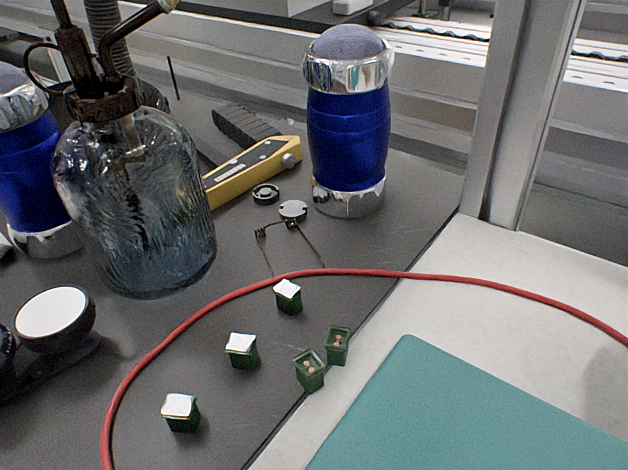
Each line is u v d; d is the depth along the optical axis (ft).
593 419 0.736
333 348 0.806
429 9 4.110
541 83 0.892
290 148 1.341
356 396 0.531
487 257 1.035
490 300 0.938
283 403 0.787
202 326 0.927
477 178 1.087
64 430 0.772
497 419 0.487
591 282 0.960
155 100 1.536
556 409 0.493
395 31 2.689
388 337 0.881
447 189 1.245
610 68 2.098
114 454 0.735
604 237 4.707
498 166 1.077
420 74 2.255
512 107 0.985
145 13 0.711
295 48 2.631
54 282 1.049
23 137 0.944
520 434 0.473
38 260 1.112
